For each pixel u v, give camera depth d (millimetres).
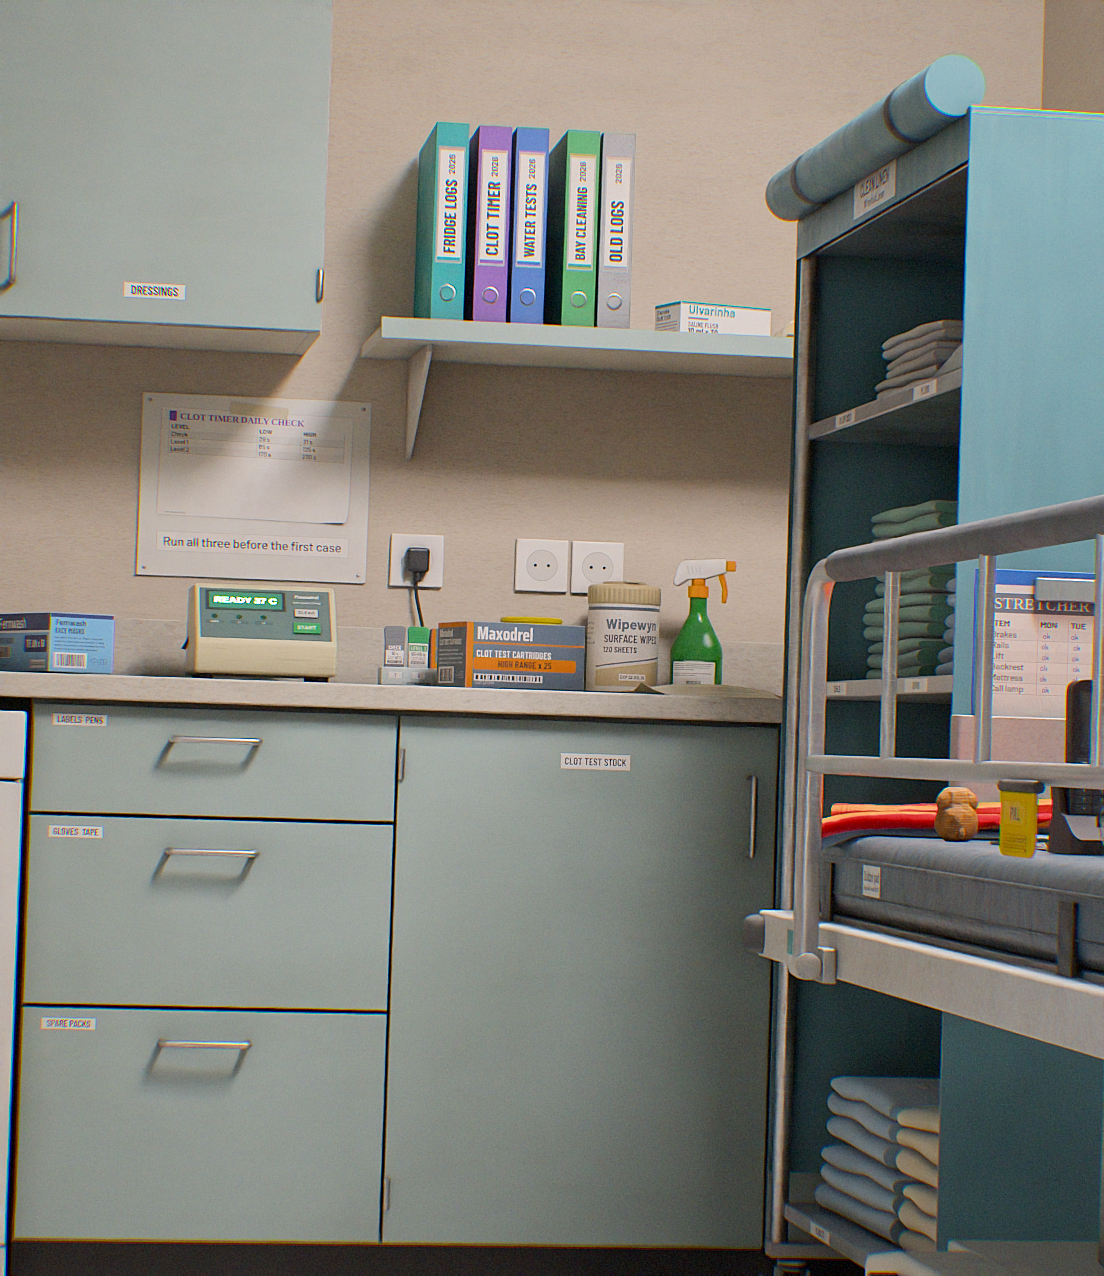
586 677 5713
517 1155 5169
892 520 4886
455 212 5497
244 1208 5107
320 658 5350
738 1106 5220
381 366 5773
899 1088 4725
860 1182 4762
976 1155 4120
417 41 5795
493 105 5811
